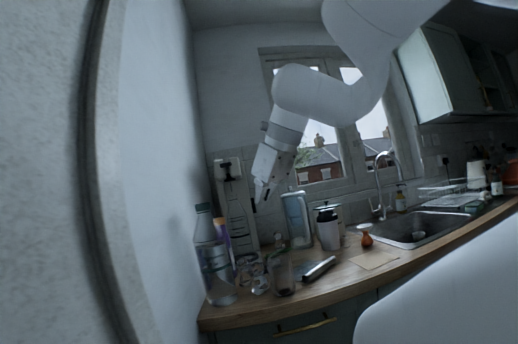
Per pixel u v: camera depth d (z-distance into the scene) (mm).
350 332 498
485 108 932
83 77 175
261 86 1084
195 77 1029
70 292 126
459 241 499
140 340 180
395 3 93
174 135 545
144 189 323
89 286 152
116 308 176
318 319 481
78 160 173
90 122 181
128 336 176
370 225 670
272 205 1056
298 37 1123
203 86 1050
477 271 52
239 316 422
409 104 1191
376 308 126
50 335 89
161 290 301
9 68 77
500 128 1334
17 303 73
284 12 1034
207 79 1053
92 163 181
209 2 860
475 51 1103
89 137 181
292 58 1197
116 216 209
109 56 209
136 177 300
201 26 1028
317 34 1139
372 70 167
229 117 1058
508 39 1021
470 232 507
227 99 1061
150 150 370
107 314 163
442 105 946
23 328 70
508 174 831
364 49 143
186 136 686
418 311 74
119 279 183
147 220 314
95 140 182
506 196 686
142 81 351
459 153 1225
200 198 755
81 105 175
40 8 91
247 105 1071
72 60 153
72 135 162
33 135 110
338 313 488
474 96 931
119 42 233
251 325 425
